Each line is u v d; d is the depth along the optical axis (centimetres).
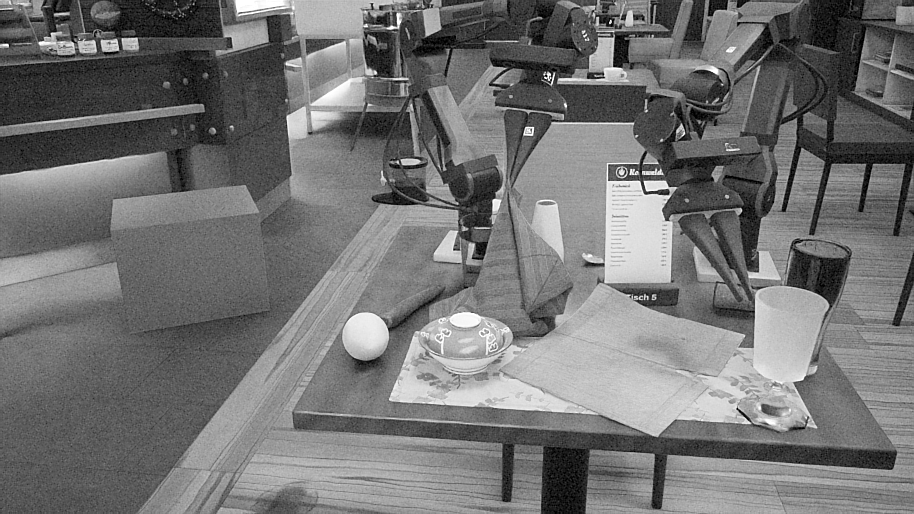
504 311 107.1
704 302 119.4
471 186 131.8
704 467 198.6
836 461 84.5
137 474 198.6
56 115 297.5
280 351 260.6
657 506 183.4
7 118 287.8
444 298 122.0
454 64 979.9
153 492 191.7
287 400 231.3
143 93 314.5
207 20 322.9
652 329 110.4
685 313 115.8
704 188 99.2
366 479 195.6
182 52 323.9
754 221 124.4
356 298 301.0
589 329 110.6
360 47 877.8
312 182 460.9
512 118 111.9
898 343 260.8
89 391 237.6
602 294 117.0
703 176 98.7
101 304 298.5
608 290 117.3
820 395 93.7
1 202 305.6
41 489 193.3
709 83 101.4
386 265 135.6
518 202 110.3
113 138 312.6
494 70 922.1
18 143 292.5
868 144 344.6
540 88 112.3
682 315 115.2
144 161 334.5
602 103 260.6
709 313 115.7
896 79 608.0
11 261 316.0
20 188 308.3
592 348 105.0
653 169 117.5
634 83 257.5
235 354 259.0
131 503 187.9
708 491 189.6
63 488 193.6
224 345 265.2
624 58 988.6
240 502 187.8
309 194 437.1
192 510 185.2
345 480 195.3
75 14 383.7
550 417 89.9
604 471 197.5
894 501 185.3
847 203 409.3
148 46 326.7
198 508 185.9
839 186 439.8
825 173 351.7
